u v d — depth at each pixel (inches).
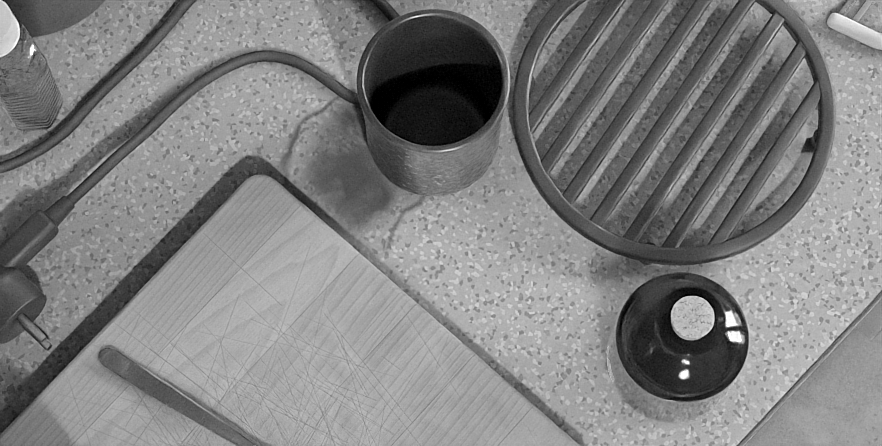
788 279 47.03
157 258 47.08
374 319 45.85
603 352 46.57
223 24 48.54
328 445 45.13
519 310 46.81
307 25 48.54
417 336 45.76
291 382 45.48
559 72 47.55
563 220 46.84
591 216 47.39
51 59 48.29
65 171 47.59
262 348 45.67
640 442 46.06
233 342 45.70
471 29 44.26
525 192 47.53
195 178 47.57
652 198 46.78
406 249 47.16
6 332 45.71
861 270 47.10
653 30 48.56
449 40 45.26
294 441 45.14
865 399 80.73
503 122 47.96
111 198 47.43
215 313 45.87
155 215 47.34
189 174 47.59
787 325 46.76
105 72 48.22
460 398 45.41
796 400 80.71
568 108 48.05
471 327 46.71
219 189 47.50
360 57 48.34
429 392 45.44
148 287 46.01
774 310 46.84
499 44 48.45
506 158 47.73
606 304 46.86
